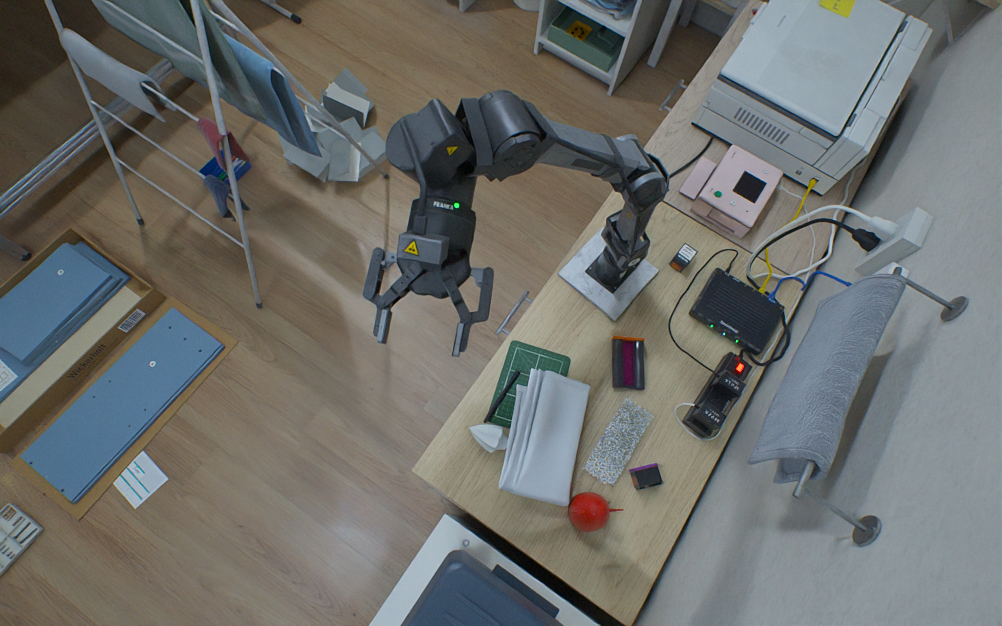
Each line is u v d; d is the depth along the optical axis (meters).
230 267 1.899
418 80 2.230
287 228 1.965
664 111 2.257
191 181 2.005
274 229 1.960
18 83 2.102
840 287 1.065
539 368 1.093
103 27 2.220
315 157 1.993
